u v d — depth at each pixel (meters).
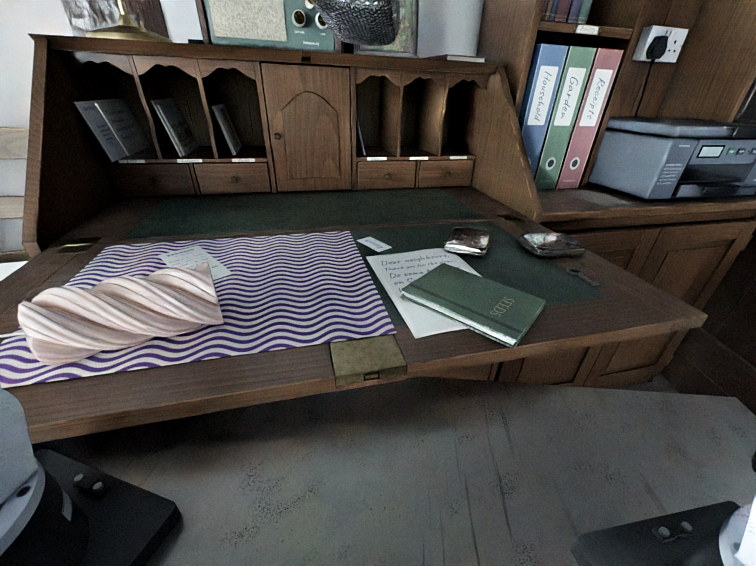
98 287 0.312
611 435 0.322
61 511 0.202
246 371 0.312
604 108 0.914
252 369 0.315
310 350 0.340
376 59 0.721
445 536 0.244
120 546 0.219
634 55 1.080
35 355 0.278
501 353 0.355
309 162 0.814
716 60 1.037
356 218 0.690
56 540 0.194
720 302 1.167
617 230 0.867
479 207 0.787
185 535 0.239
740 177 0.928
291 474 0.279
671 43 1.060
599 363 1.165
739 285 1.107
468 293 0.419
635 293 0.463
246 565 0.225
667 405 0.356
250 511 0.254
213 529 0.243
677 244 0.957
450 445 0.307
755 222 0.982
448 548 0.237
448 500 0.265
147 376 0.303
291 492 0.266
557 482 0.281
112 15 0.754
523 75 0.802
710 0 1.035
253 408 0.334
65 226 0.574
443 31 0.937
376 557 0.231
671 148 0.808
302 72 0.719
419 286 0.427
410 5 0.767
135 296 0.307
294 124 0.764
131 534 0.225
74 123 0.628
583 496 0.271
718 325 1.172
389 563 0.229
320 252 0.540
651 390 1.337
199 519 0.248
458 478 0.281
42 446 0.293
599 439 0.317
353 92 0.763
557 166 0.934
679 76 1.138
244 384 0.299
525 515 0.258
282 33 0.699
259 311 0.393
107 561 0.212
